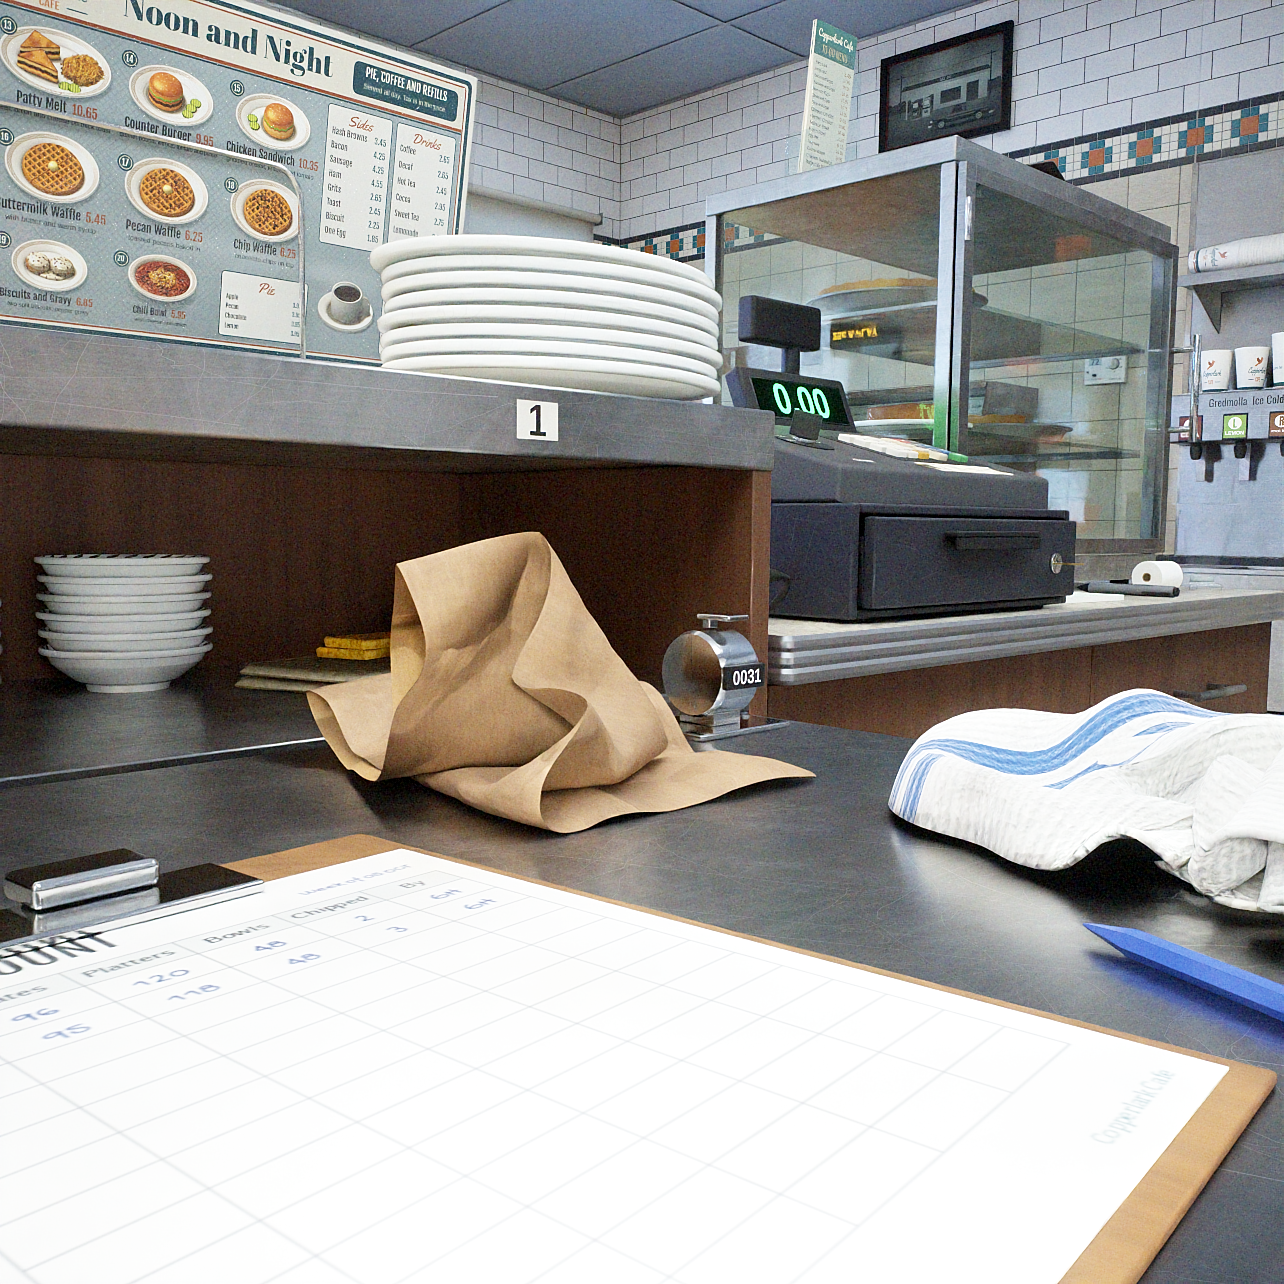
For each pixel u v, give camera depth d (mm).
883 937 369
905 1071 269
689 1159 230
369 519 1145
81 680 865
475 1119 245
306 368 674
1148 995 325
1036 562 1299
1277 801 380
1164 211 3680
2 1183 219
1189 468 3472
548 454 799
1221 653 1695
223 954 337
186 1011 298
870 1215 212
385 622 1165
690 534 997
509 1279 193
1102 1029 294
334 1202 215
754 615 959
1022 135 3985
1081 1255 202
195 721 753
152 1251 199
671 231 5101
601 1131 241
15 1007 299
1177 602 1514
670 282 887
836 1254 201
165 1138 236
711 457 907
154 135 916
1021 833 441
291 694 874
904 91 4276
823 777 603
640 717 568
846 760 648
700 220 4985
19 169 863
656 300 887
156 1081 260
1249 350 3386
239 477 1052
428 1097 254
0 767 607
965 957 352
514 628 543
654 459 866
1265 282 3424
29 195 872
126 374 606
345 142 1030
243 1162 228
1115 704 522
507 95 4848
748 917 386
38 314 894
